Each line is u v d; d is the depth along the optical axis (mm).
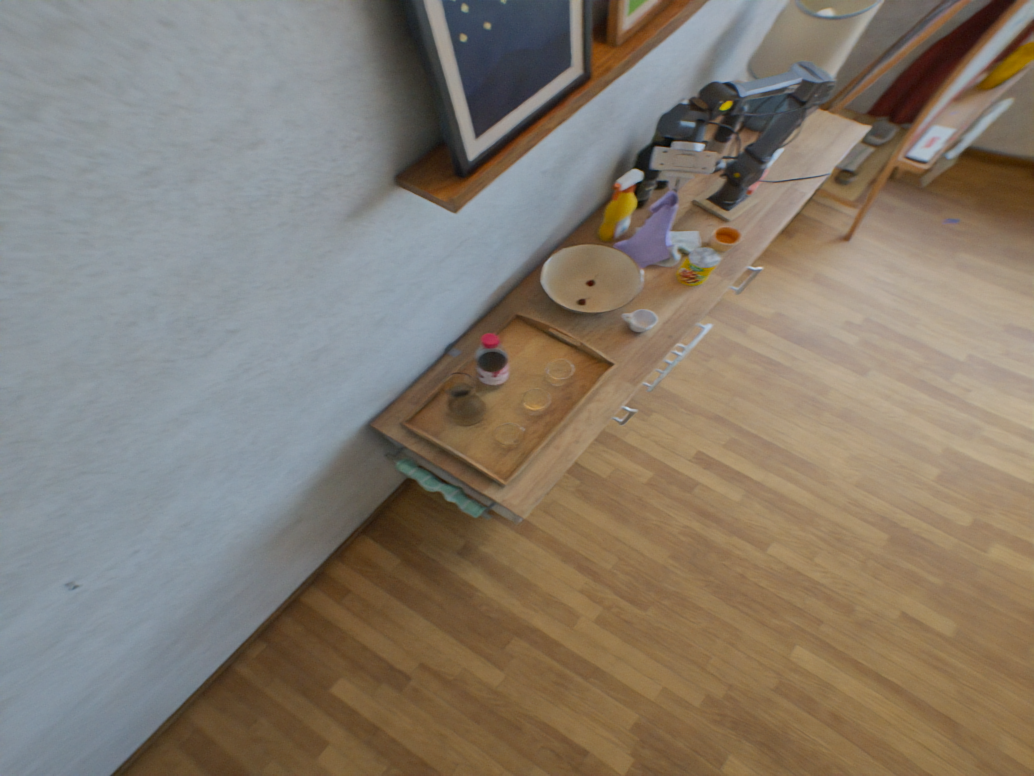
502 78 664
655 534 1965
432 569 1919
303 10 469
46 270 447
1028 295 2365
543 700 1758
